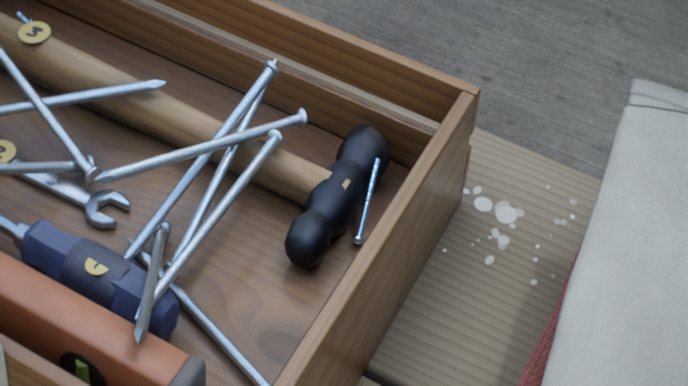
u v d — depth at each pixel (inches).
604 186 22.41
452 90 26.38
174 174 27.21
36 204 26.00
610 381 18.58
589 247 21.02
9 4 31.79
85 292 23.13
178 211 26.28
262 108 29.41
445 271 26.35
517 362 24.52
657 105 24.91
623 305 19.93
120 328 20.81
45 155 27.27
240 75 29.48
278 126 26.62
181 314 23.98
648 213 21.88
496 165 29.37
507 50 65.65
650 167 22.96
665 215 21.92
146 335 20.16
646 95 25.13
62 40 30.77
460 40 65.95
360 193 26.14
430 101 26.85
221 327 23.82
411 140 27.70
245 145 26.56
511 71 64.14
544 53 65.79
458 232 27.37
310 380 20.19
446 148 24.80
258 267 25.20
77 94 27.11
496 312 25.55
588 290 20.12
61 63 28.18
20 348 19.43
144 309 20.88
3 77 29.34
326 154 28.29
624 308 19.87
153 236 25.60
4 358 19.43
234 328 23.83
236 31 28.83
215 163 27.64
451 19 67.51
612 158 23.09
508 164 29.45
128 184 26.79
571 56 65.83
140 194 26.58
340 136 28.87
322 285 24.98
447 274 26.28
